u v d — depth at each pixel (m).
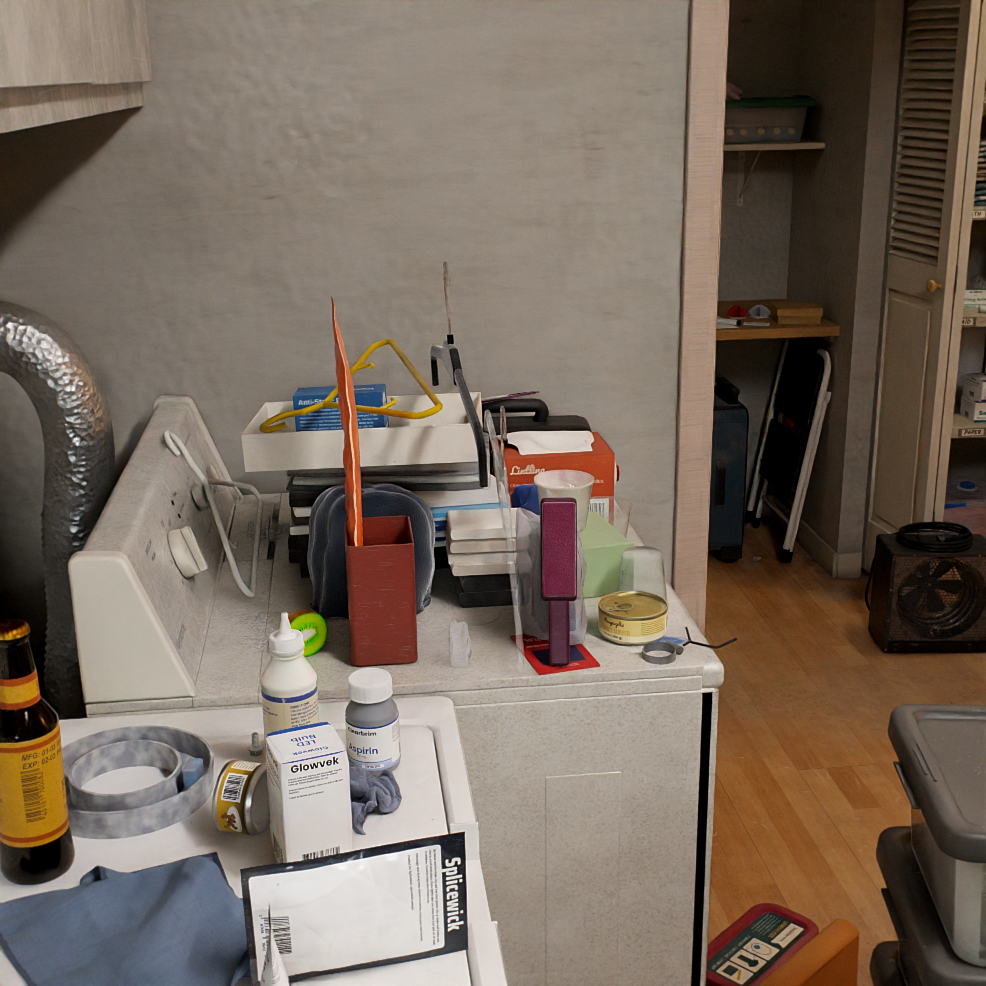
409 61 2.037
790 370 4.440
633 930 1.623
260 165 2.059
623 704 1.527
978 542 3.677
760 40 4.309
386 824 1.221
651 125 2.108
